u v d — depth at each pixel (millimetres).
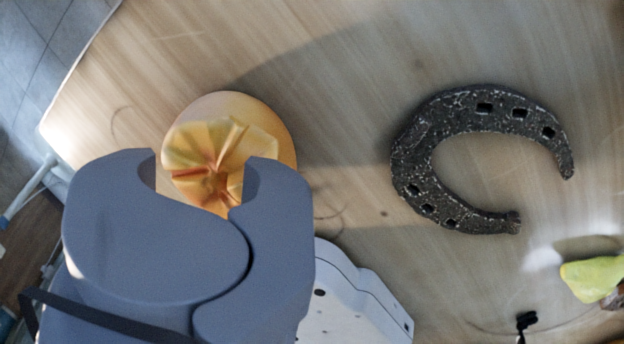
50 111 300
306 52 215
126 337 65
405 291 358
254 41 216
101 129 299
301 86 231
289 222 101
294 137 260
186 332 68
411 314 388
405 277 342
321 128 250
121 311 63
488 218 258
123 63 246
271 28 208
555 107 193
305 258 86
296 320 79
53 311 65
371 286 330
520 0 158
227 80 240
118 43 234
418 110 217
